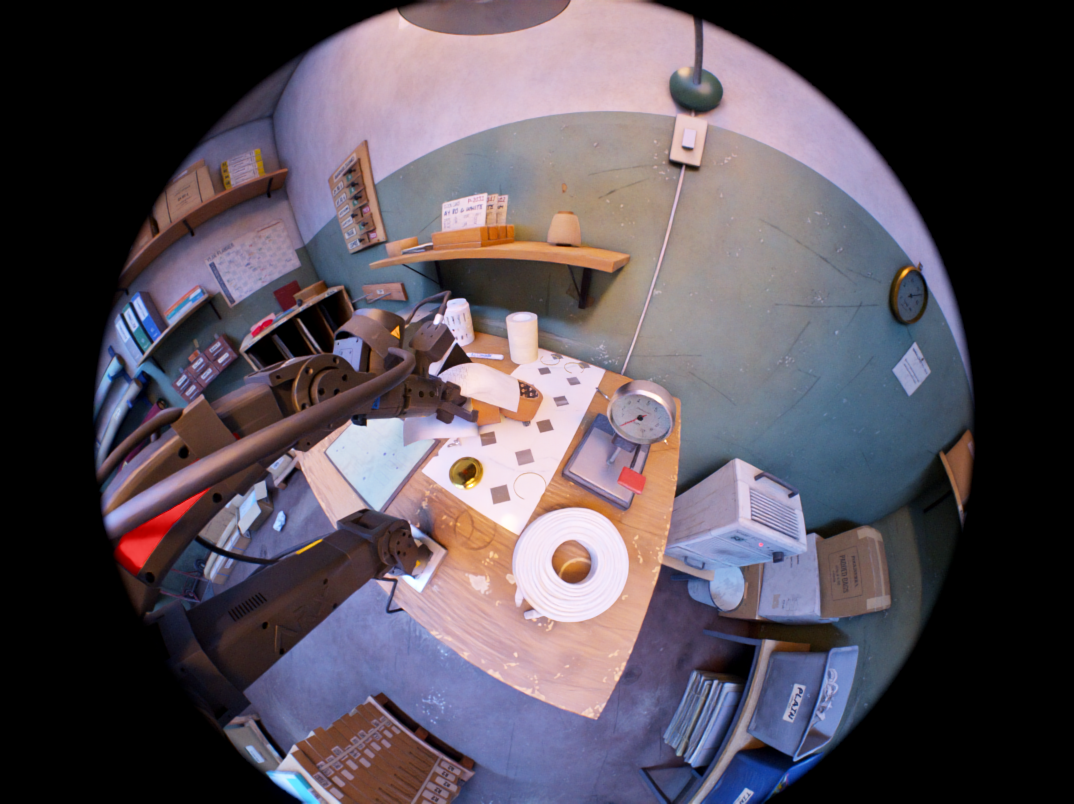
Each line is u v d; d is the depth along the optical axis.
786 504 0.366
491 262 0.528
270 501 0.979
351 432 0.431
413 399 0.218
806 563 0.397
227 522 0.672
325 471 0.363
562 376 0.569
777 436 0.417
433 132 0.229
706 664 0.540
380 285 0.794
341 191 0.408
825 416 0.278
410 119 0.188
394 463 0.386
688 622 0.727
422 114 0.178
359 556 0.140
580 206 0.323
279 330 0.948
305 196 0.446
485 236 0.322
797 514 0.338
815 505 0.420
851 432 0.228
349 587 0.120
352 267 0.801
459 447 0.419
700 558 0.588
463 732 0.385
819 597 0.258
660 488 0.368
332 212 0.523
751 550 0.399
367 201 0.433
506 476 0.383
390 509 0.330
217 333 0.480
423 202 0.423
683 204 0.227
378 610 0.750
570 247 0.337
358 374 0.133
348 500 0.329
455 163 0.306
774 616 0.406
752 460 0.524
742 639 0.431
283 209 0.483
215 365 0.489
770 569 0.579
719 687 0.342
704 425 0.564
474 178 0.334
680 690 0.478
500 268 0.533
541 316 0.603
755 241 0.196
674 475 0.385
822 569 0.310
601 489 0.340
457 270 0.596
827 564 0.297
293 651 0.410
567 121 0.175
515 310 0.629
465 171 0.321
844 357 0.179
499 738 0.380
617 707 0.480
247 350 0.588
